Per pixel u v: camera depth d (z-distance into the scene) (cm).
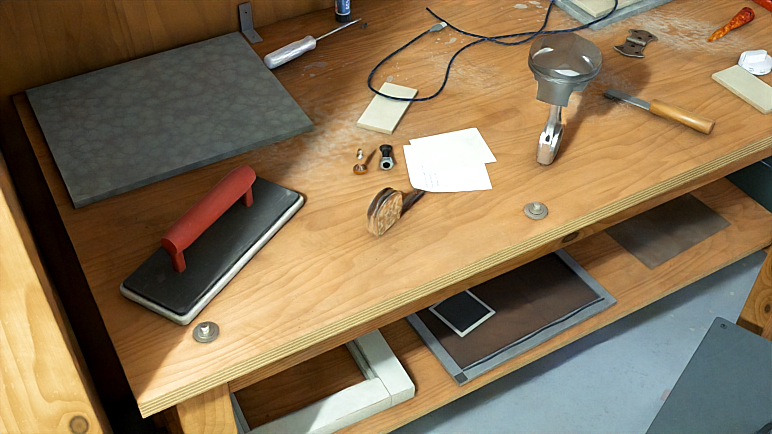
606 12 141.9
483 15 143.9
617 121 122.8
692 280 164.4
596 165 115.6
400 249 103.9
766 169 207.0
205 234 102.9
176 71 129.3
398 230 106.3
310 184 112.5
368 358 145.8
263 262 102.3
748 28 141.3
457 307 157.2
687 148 118.4
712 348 155.1
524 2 147.1
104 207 109.1
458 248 104.1
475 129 121.0
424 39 138.4
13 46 122.3
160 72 129.1
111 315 96.2
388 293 98.8
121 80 127.5
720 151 117.9
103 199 110.1
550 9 145.4
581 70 102.0
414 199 109.3
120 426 177.3
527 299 159.0
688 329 196.7
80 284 156.1
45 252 147.6
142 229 106.2
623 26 141.6
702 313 200.1
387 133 120.0
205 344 93.3
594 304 158.5
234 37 136.3
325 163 115.6
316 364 148.7
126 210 108.7
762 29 141.1
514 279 162.6
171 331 94.6
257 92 125.5
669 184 114.8
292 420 136.8
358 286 99.6
